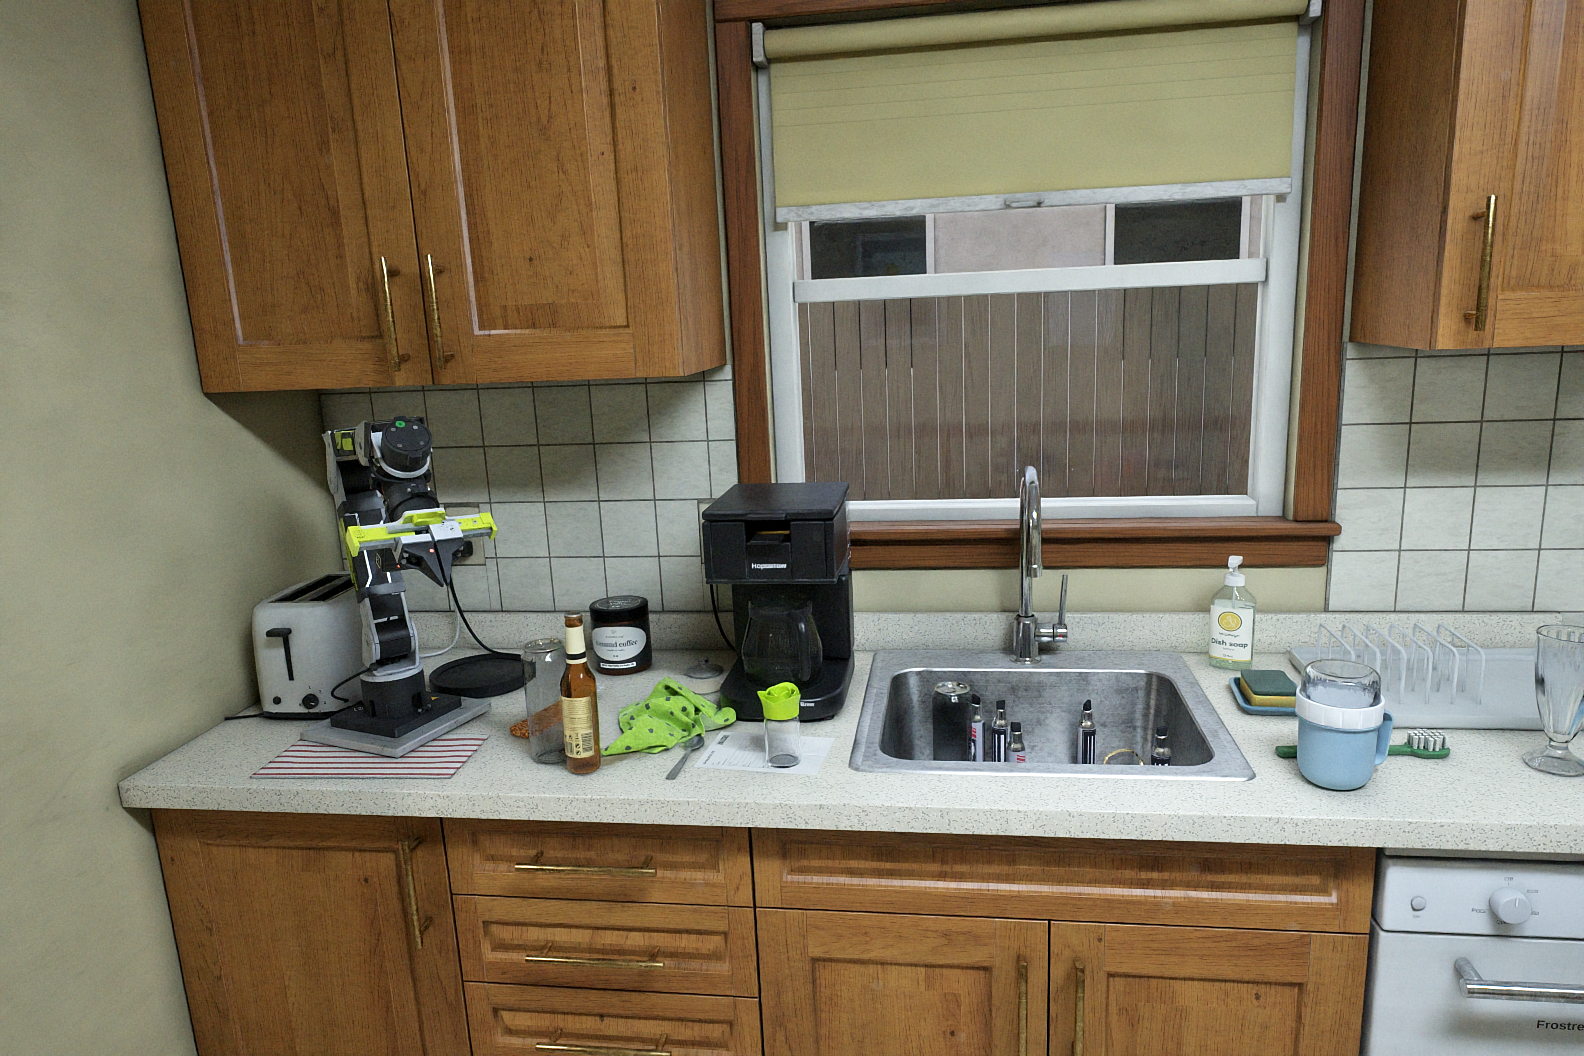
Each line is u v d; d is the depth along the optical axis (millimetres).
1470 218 1368
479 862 1515
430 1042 1591
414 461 1349
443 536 1363
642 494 1950
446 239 1574
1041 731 1812
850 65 1761
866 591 1934
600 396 1920
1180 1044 1411
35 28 1394
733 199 1796
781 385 1917
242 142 1587
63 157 1436
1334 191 1659
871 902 1429
